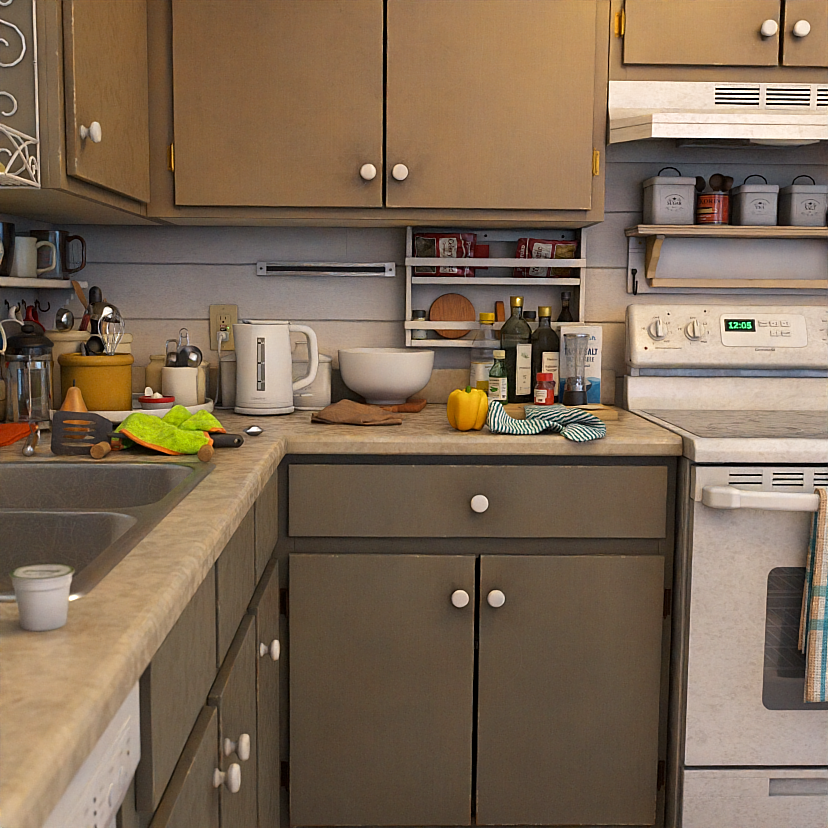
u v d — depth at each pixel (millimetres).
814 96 2427
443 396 2768
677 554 2195
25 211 2299
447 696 2208
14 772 616
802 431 2212
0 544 1338
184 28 2367
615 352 2787
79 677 770
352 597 2181
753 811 2169
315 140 2400
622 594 2193
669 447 2147
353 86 2389
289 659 2192
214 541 1243
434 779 2226
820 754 2155
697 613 2118
